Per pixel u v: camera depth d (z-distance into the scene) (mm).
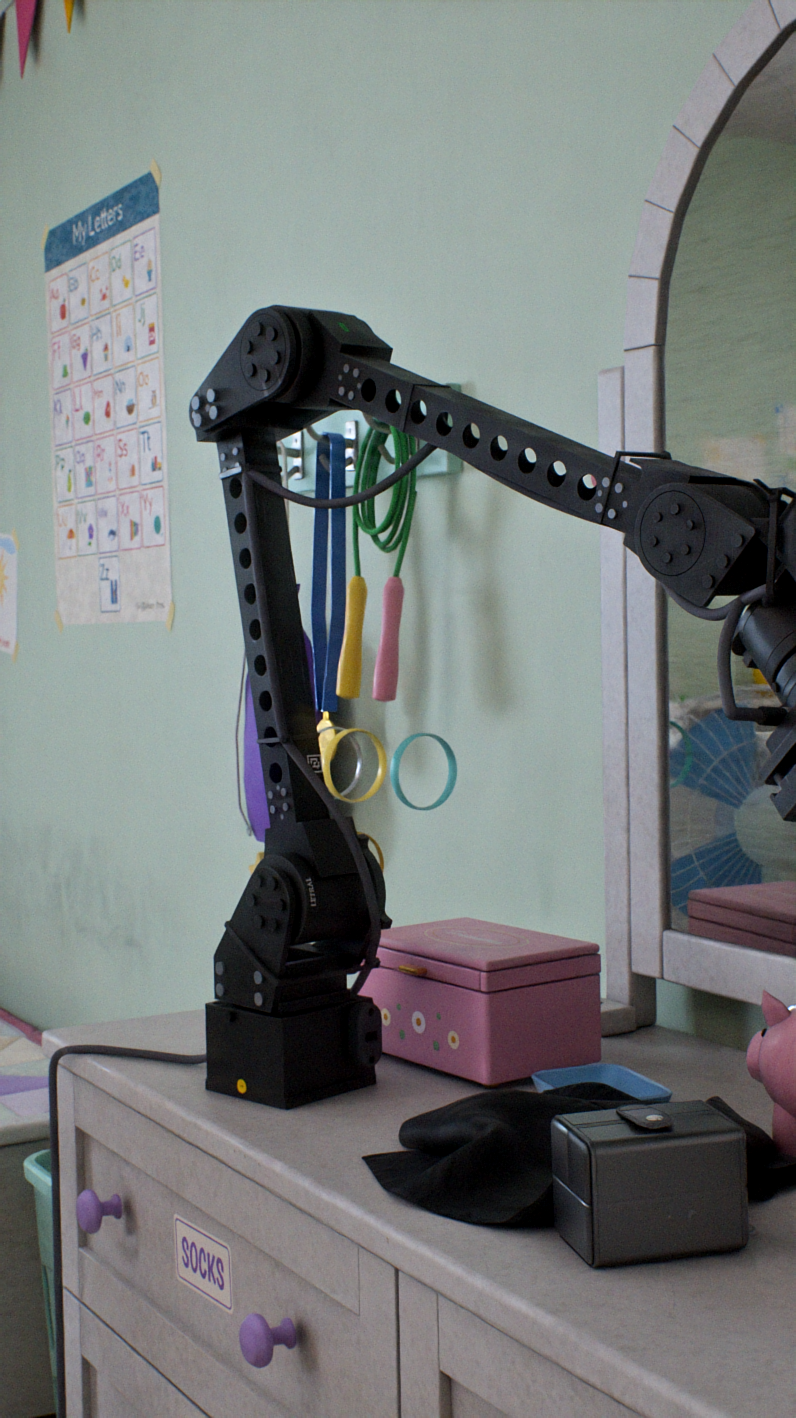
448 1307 1045
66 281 2817
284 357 1296
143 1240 1468
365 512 1923
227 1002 1401
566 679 1725
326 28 2071
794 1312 947
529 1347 962
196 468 2433
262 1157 1236
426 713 1949
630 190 1609
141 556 2609
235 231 2298
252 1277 1292
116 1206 1484
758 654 1017
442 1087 1397
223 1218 1311
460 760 1894
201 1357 1357
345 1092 1386
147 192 2531
